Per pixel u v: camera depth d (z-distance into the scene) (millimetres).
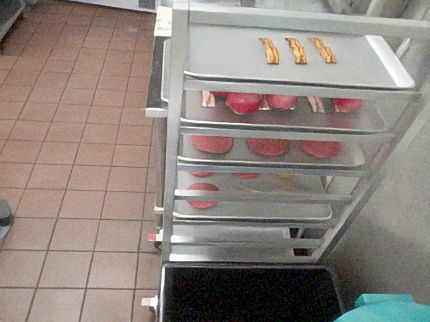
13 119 2539
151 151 2442
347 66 888
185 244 1245
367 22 648
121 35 3446
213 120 907
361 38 997
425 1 837
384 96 802
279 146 1037
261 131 869
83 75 2959
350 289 1399
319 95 796
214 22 640
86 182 2216
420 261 1024
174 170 925
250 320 1556
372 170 1022
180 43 668
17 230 1955
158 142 1527
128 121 2627
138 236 1995
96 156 2368
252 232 1617
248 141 1042
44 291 1745
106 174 2273
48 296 1731
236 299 1405
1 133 2435
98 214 2068
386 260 1182
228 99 904
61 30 3415
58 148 2388
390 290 1152
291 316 1533
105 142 2462
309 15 645
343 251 1472
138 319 1695
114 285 1796
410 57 1118
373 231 1267
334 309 1206
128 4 3724
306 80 787
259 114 939
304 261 1395
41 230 1967
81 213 2062
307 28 653
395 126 1180
